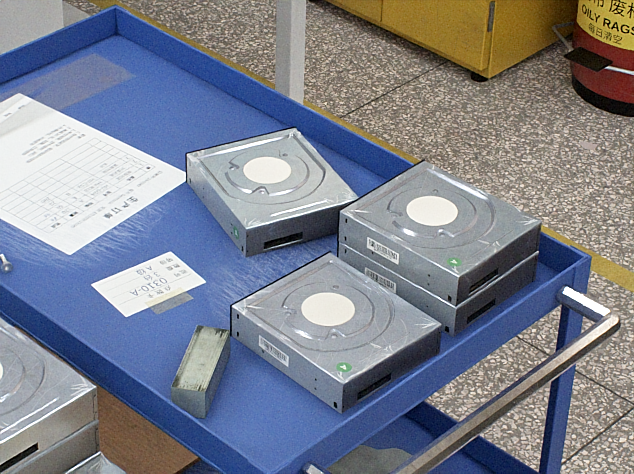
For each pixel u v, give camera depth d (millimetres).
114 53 2329
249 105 2230
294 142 2088
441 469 2183
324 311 1818
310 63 3939
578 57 3696
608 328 1838
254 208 1969
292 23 3113
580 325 1968
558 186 3558
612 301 3248
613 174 3600
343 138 2124
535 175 3589
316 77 3889
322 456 1676
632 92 3742
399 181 1947
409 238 1862
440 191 1937
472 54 3822
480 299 1865
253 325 1806
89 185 2071
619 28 3666
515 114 3783
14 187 2063
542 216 3469
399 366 1788
